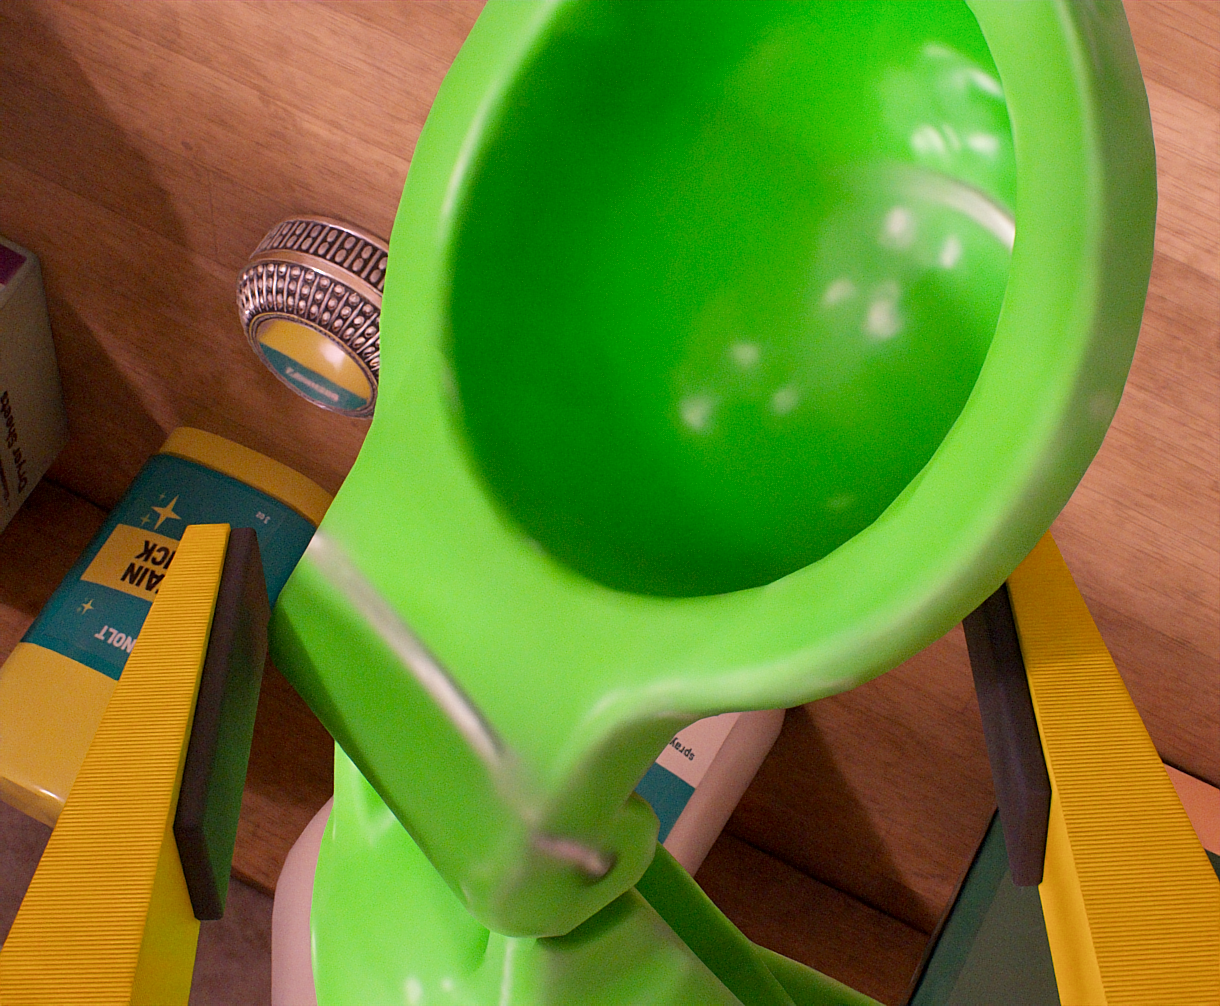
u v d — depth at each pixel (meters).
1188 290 0.431
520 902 0.153
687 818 0.614
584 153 0.171
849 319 0.175
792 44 0.169
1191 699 0.547
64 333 0.686
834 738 0.656
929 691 0.607
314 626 0.165
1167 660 0.539
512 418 0.165
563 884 0.155
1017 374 0.132
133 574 0.665
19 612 0.761
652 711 0.146
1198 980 0.130
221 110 0.543
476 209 0.166
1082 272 0.129
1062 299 0.130
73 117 0.579
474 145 0.165
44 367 0.695
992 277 0.168
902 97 0.168
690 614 0.144
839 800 0.689
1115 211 0.130
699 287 0.177
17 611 0.761
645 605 0.147
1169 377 0.454
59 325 0.683
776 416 0.175
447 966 0.173
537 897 0.154
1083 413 0.131
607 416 0.172
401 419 0.163
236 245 0.592
